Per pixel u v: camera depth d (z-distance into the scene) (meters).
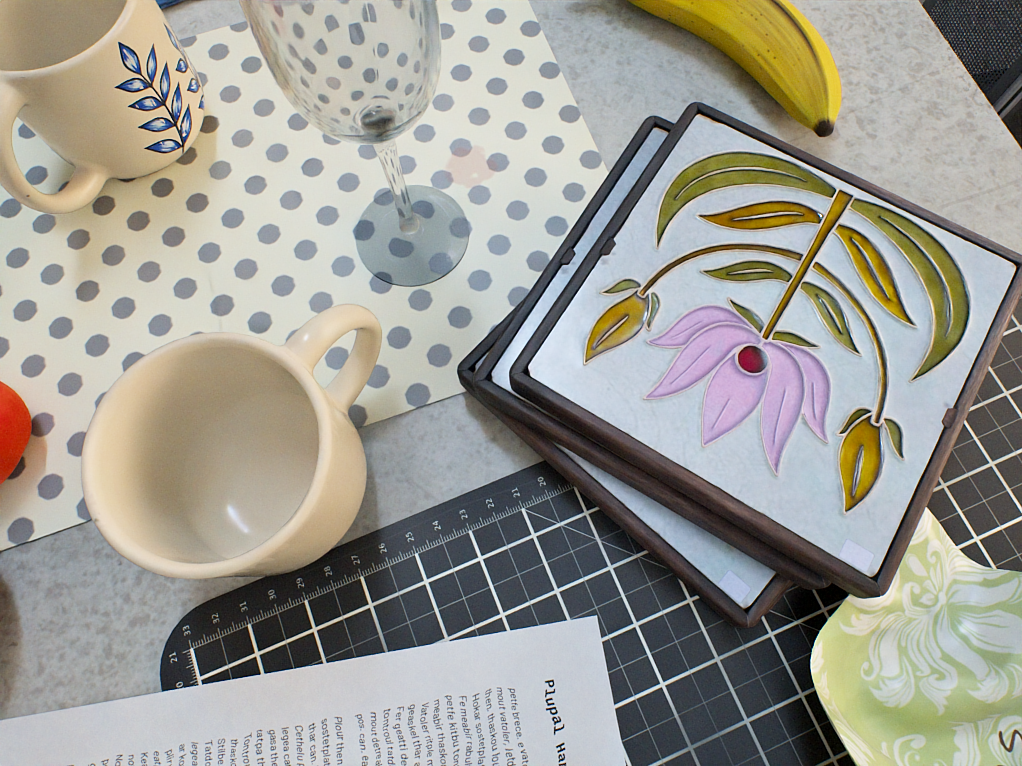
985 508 0.322
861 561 0.265
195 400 0.295
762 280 0.303
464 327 0.356
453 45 0.412
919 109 0.395
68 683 0.308
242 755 0.291
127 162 0.357
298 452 0.328
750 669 0.302
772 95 0.392
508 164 0.386
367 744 0.293
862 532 0.268
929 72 0.403
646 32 0.415
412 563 0.318
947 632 0.298
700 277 0.305
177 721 0.297
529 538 0.321
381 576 0.317
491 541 0.321
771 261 0.306
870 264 0.305
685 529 0.296
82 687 0.307
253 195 0.382
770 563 0.281
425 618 0.311
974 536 0.318
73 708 0.301
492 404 0.312
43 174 0.388
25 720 0.300
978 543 0.317
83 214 0.380
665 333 0.296
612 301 0.302
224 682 0.302
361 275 0.366
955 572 0.310
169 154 0.367
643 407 0.286
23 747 0.296
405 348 0.353
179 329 0.358
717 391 0.287
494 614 0.311
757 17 0.376
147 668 0.309
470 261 0.367
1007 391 0.339
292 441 0.329
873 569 0.264
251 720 0.296
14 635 0.314
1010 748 0.288
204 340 0.257
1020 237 0.369
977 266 0.304
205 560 0.270
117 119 0.332
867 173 0.382
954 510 0.322
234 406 0.320
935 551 0.304
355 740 0.293
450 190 0.381
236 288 0.365
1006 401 0.338
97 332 0.358
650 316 0.299
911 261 0.305
